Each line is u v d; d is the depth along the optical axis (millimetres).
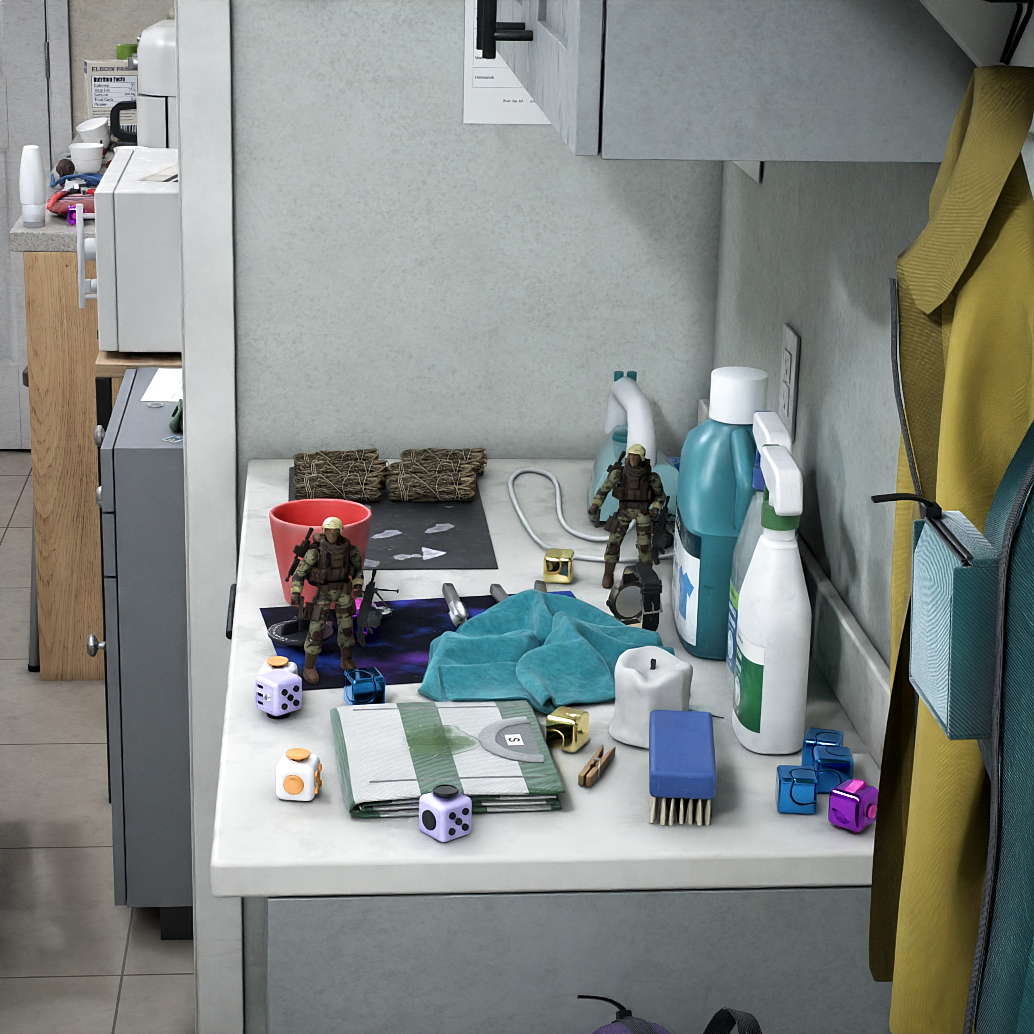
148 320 3840
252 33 2793
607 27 1669
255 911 3137
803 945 1894
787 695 2039
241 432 2938
